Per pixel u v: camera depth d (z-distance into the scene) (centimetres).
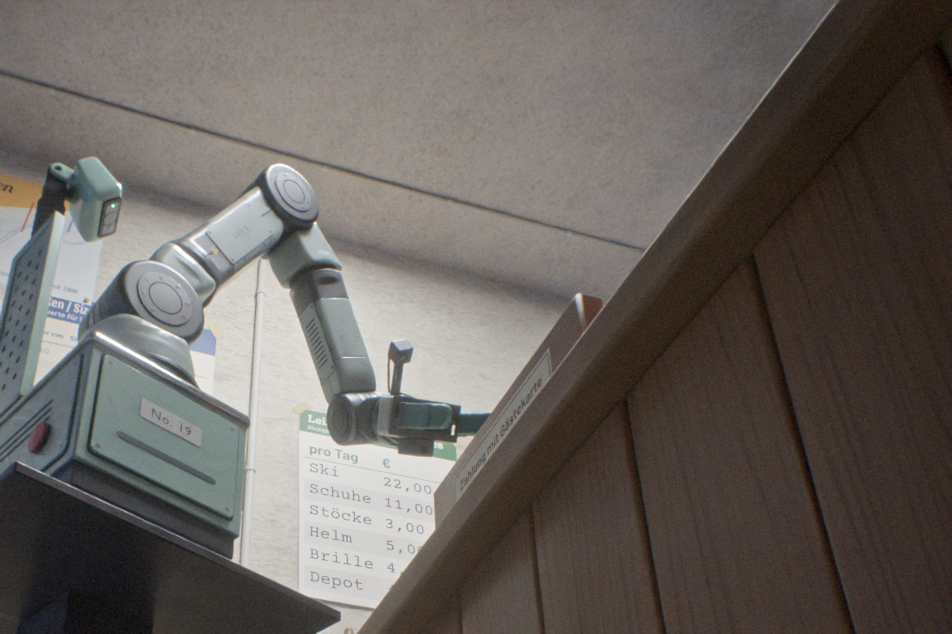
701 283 74.1
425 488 227.6
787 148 65.6
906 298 57.8
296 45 219.6
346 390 153.1
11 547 104.0
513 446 91.4
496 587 98.2
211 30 217.6
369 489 223.1
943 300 55.5
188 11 214.7
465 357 251.1
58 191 150.7
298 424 226.8
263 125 234.4
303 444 224.3
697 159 239.1
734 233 70.7
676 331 77.8
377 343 245.3
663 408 77.6
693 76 223.4
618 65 221.7
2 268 224.8
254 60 222.4
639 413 80.5
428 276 261.5
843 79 62.1
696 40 217.3
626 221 252.7
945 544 52.4
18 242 229.5
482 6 212.4
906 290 57.9
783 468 64.3
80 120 235.0
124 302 127.7
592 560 82.8
